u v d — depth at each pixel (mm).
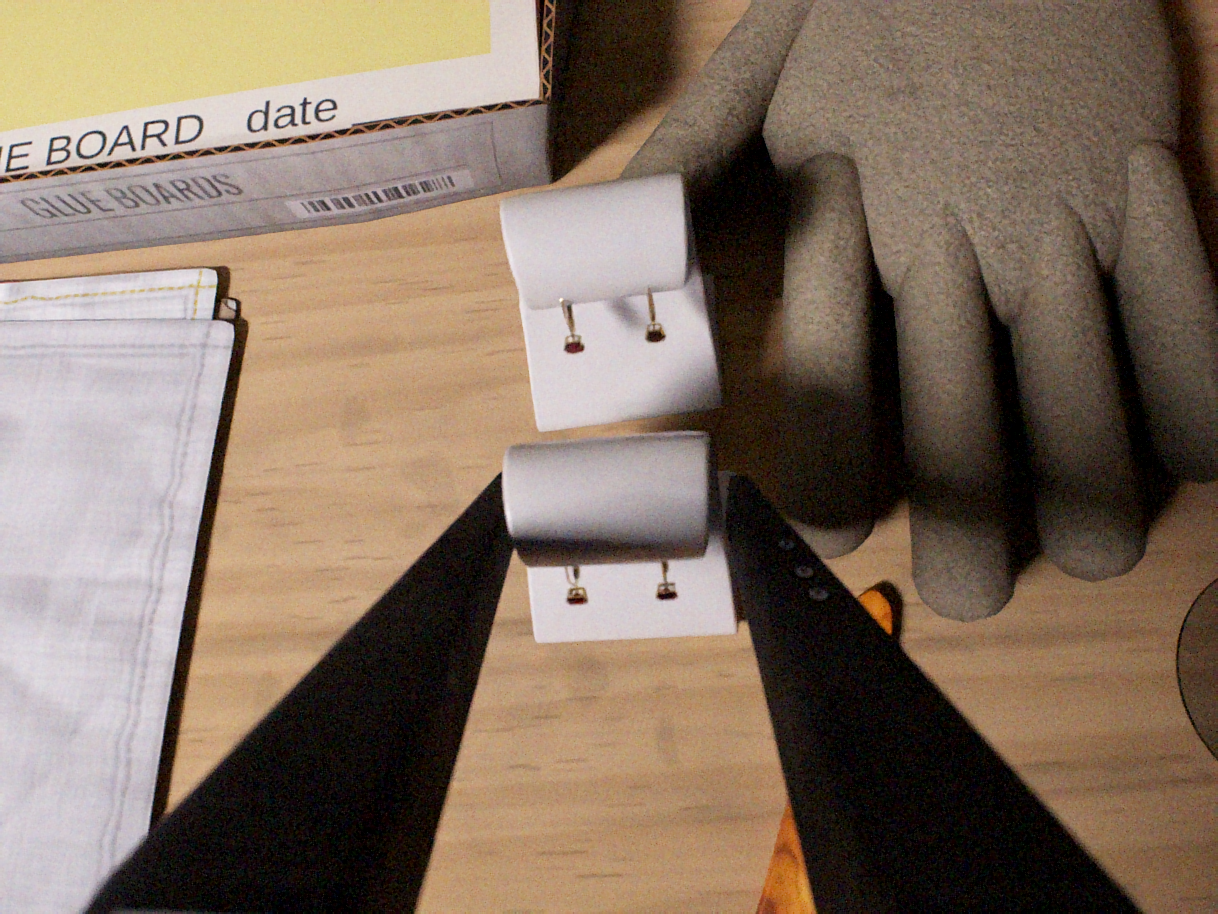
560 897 159
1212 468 151
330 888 60
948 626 165
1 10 226
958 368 156
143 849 63
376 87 202
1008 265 163
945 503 151
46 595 184
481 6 206
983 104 168
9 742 175
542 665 172
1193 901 147
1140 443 171
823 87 177
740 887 156
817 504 153
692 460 121
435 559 114
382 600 103
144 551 184
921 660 164
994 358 160
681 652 169
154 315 203
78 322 204
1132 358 163
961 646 164
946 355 158
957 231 164
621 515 120
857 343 161
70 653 179
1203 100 192
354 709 81
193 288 204
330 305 202
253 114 204
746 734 164
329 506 187
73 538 187
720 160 179
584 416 177
